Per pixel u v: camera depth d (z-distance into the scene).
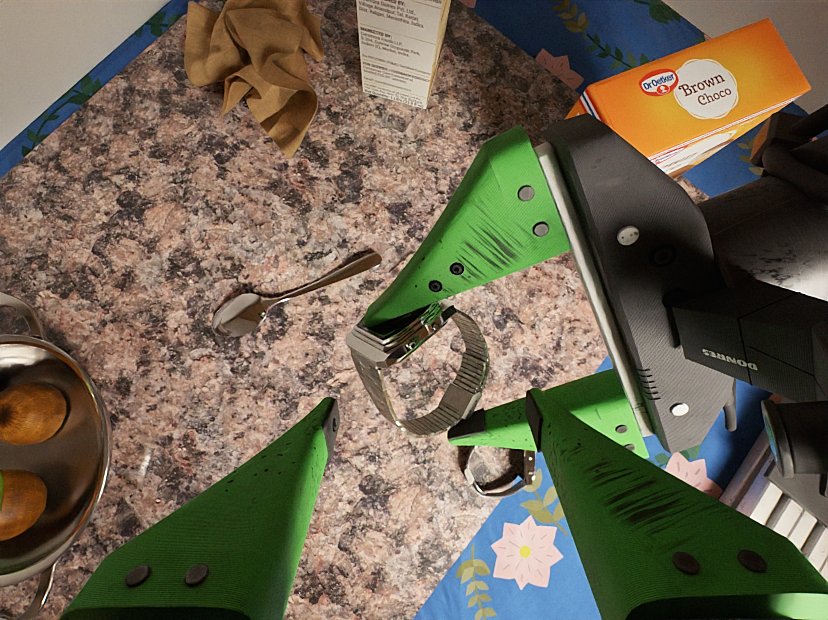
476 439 0.187
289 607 0.385
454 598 0.397
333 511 0.400
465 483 0.411
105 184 0.433
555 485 0.119
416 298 0.148
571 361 0.436
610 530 0.089
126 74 0.452
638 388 0.166
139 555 0.089
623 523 0.090
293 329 0.423
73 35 0.416
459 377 0.202
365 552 0.396
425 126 0.465
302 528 0.109
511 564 0.405
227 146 0.447
